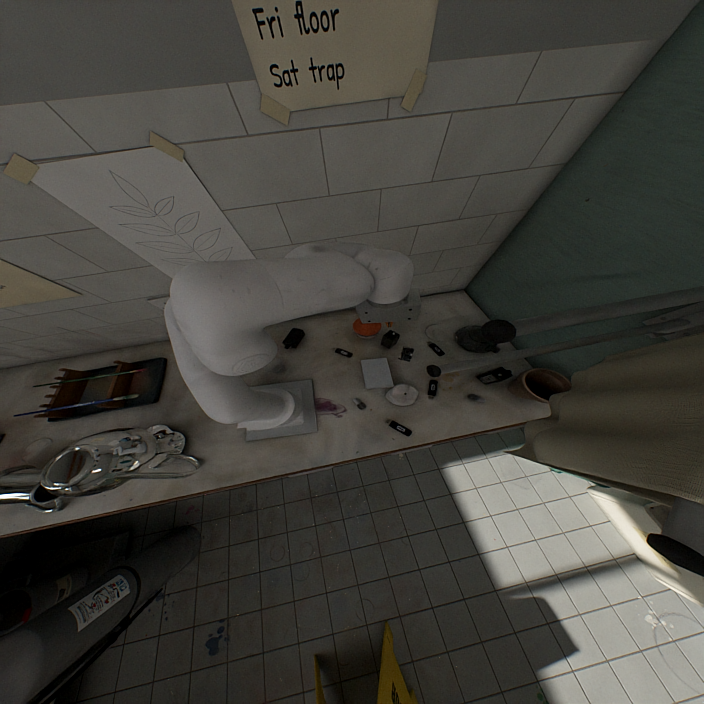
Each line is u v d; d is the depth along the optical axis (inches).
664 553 5.23
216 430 22.22
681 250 12.29
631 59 11.17
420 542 40.50
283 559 40.12
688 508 5.61
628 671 31.60
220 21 7.95
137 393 24.85
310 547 40.86
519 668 32.20
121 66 8.45
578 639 33.41
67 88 8.69
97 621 25.69
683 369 9.26
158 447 18.98
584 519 41.18
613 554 38.37
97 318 22.35
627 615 34.48
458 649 33.47
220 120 10.39
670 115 11.27
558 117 13.05
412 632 34.59
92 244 14.90
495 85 11.11
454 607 35.84
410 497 44.40
